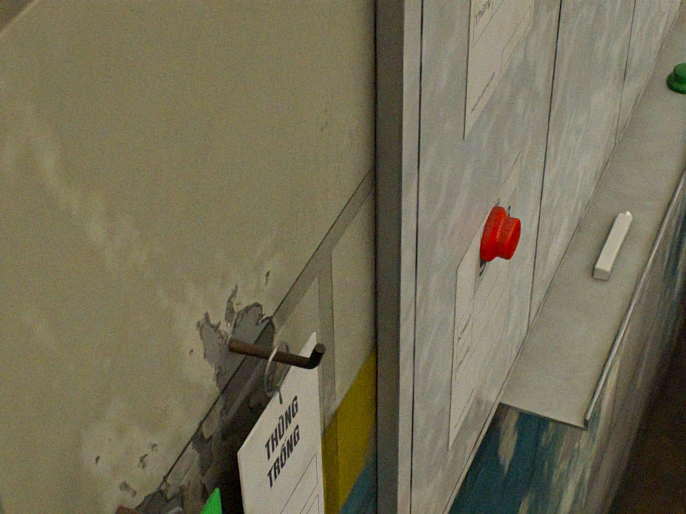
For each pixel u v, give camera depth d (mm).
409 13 516
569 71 830
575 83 857
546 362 926
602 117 985
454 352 734
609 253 988
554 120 826
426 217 614
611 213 1036
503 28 651
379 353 638
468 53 606
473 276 729
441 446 769
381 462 689
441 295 677
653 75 1165
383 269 601
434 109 581
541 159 820
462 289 713
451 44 579
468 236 698
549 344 938
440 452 770
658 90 1149
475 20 602
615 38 950
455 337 727
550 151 839
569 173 920
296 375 488
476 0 595
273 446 485
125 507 419
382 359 639
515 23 670
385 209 578
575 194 963
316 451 534
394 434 671
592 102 931
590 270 991
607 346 936
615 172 1072
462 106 622
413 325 642
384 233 587
